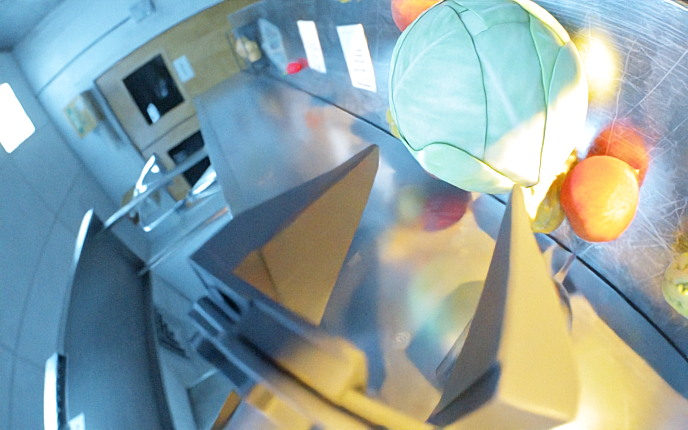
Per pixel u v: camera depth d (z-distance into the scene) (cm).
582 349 19.0
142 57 186.3
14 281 69.7
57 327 90.4
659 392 11.5
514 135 13.1
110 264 62.9
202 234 271.0
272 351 5.2
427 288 29.0
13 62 90.1
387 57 37.4
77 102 147.0
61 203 141.3
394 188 40.5
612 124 15.2
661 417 9.6
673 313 13.3
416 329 26.3
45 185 125.5
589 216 15.6
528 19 11.5
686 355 11.3
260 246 7.4
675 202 11.6
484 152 14.8
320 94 67.3
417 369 23.6
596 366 17.2
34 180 112.8
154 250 274.2
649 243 15.3
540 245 28.2
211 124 80.1
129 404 39.0
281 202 8.8
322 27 46.7
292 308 9.7
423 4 19.4
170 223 291.7
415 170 42.0
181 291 289.6
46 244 109.2
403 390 22.5
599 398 15.1
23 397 42.6
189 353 228.0
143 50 183.3
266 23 69.1
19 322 62.7
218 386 180.9
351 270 33.0
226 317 6.5
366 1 32.7
